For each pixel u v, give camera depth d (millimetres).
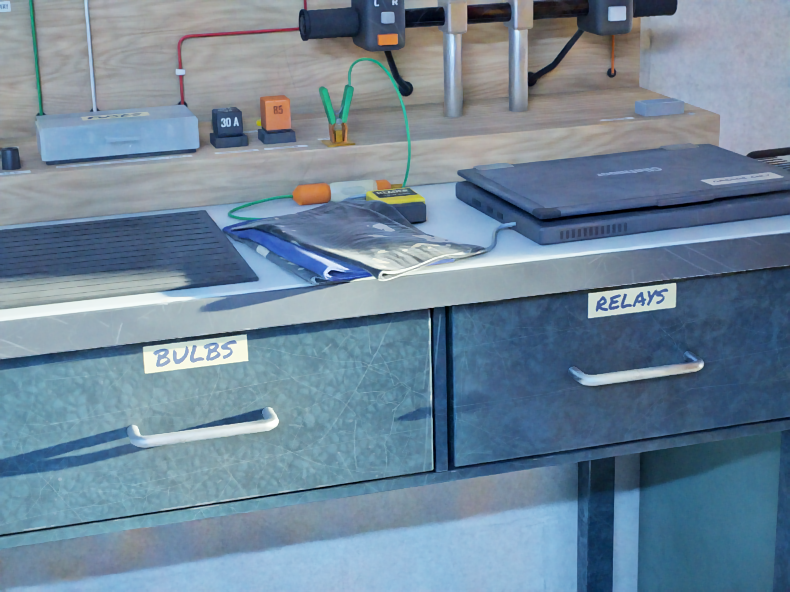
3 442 1293
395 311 1337
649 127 1709
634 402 1467
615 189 1469
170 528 2012
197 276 1325
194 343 1318
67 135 1623
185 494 1356
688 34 2034
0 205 1522
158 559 2020
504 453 1440
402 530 2116
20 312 1252
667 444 1500
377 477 1408
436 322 1389
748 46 2065
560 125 1692
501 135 1660
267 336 1337
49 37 1694
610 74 1903
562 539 2198
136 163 1559
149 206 1567
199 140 1665
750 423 1527
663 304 1445
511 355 1413
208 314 1287
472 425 1422
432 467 1422
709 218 1456
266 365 1344
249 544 2053
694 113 1736
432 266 1350
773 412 1518
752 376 1498
